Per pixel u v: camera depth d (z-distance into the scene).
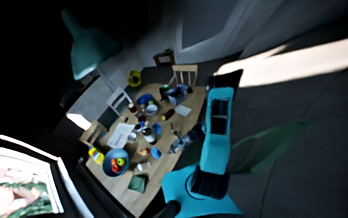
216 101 0.291
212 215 0.846
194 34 1.796
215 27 1.644
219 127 0.276
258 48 1.457
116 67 2.545
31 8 1.636
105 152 1.103
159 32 2.052
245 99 1.217
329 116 0.902
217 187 0.240
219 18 1.586
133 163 0.876
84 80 2.468
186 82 2.015
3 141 0.720
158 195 1.269
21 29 1.609
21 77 1.728
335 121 0.880
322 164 0.789
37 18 1.678
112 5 1.924
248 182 0.840
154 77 2.714
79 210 0.641
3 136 0.715
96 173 1.019
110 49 0.348
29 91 1.853
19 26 1.596
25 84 1.795
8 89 1.678
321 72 1.081
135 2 1.915
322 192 0.740
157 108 0.967
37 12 1.671
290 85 1.107
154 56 2.534
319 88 1.017
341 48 1.137
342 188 0.736
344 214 0.701
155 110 1.034
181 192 0.461
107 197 0.827
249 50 1.487
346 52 1.105
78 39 0.337
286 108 1.009
